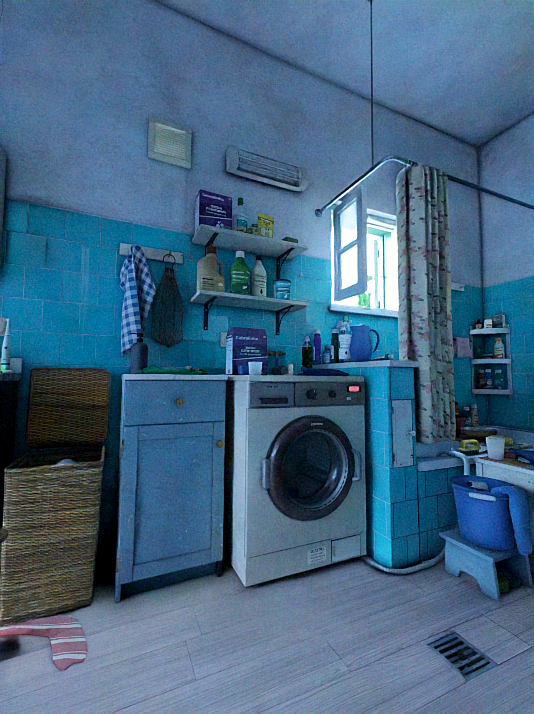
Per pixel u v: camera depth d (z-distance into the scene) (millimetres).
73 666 979
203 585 1350
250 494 1319
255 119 2118
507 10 1943
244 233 1786
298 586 1349
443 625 1149
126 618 1168
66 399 1541
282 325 2097
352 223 2190
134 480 1278
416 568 1455
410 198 1718
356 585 1360
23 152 1588
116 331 1696
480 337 2899
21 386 1518
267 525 1341
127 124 1791
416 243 1669
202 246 1912
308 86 2306
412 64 2259
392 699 885
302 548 1404
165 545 1316
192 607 1226
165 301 1807
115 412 1671
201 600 1261
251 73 2126
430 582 1387
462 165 2952
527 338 2627
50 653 1025
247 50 2124
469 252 2921
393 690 910
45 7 1668
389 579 1403
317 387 1473
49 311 1582
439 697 894
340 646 1053
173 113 1900
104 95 1753
